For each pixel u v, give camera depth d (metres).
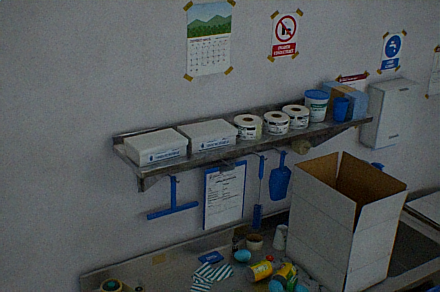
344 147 2.985
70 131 2.064
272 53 2.451
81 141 2.105
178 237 2.574
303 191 2.445
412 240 2.958
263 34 2.384
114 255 2.407
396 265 3.044
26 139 1.982
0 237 2.075
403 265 3.038
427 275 2.572
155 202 2.418
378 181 2.455
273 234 2.828
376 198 2.477
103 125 2.130
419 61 3.052
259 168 2.567
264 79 2.486
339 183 2.659
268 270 2.472
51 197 2.128
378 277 2.484
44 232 2.171
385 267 2.486
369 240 2.322
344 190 2.640
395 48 2.896
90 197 2.224
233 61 2.352
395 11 2.787
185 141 2.085
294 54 2.524
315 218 2.417
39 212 2.124
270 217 2.820
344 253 2.304
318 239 2.429
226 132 2.171
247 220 2.788
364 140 2.993
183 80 2.251
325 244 2.395
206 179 2.452
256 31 2.357
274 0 2.346
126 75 2.101
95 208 2.258
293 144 2.694
